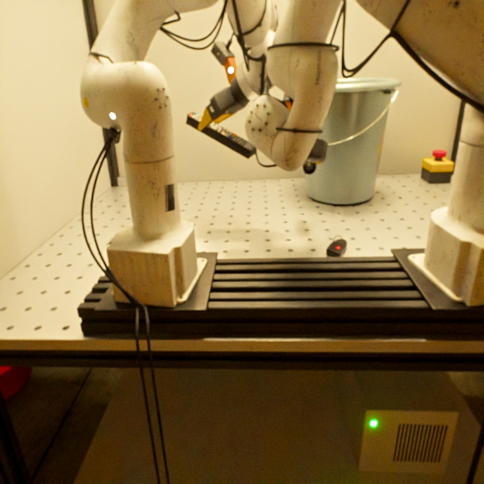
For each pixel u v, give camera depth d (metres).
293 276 0.602
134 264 0.519
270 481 0.973
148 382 1.307
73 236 0.919
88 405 1.554
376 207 0.978
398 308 0.514
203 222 0.953
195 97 1.195
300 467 1.002
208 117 0.812
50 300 0.662
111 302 0.552
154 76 0.478
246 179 1.279
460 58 0.378
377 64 1.121
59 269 0.767
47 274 0.750
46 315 0.622
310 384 1.257
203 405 1.204
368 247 0.776
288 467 1.004
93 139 1.165
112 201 1.151
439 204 0.971
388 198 1.034
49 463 1.331
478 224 0.502
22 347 0.576
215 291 0.590
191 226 0.580
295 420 1.134
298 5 0.515
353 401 1.031
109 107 0.503
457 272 0.501
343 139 0.921
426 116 1.162
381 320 0.531
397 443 0.937
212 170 1.277
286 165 0.594
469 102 0.392
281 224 0.912
